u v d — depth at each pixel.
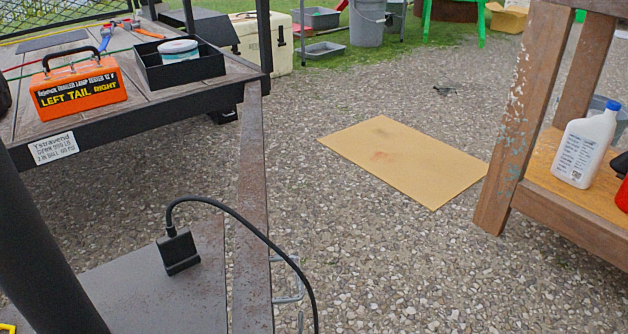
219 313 0.346
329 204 1.159
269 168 1.343
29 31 1.685
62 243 1.017
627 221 0.755
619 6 0.580
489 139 1.502
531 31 0.737
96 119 0.732
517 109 0.831
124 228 1.074
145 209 1.152
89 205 1.172
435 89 1.995
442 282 0.886
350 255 0.973
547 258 0.933
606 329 0.736
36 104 0.704
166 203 1.177
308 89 2.014
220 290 0.370
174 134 1.594
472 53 2.640
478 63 2.424
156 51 1.082
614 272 0.873
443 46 2.802
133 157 1.434
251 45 1.980
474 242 0.997
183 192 1.227
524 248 0.969
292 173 1.312
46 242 0.241
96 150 1.493
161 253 0.367
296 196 1.197
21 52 1.342
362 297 0.857
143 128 0.798
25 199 0.222
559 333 0.742
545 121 1.650
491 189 0.972
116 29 1.597
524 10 3.445
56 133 0.686
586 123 0.803
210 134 1.584
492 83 2.086
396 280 0.897
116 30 1.575
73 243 1.017
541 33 0.721
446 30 3.316
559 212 0.826
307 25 3.314
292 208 1.146
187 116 0.852
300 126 1.628
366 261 0.954
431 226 1.060
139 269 0.394
